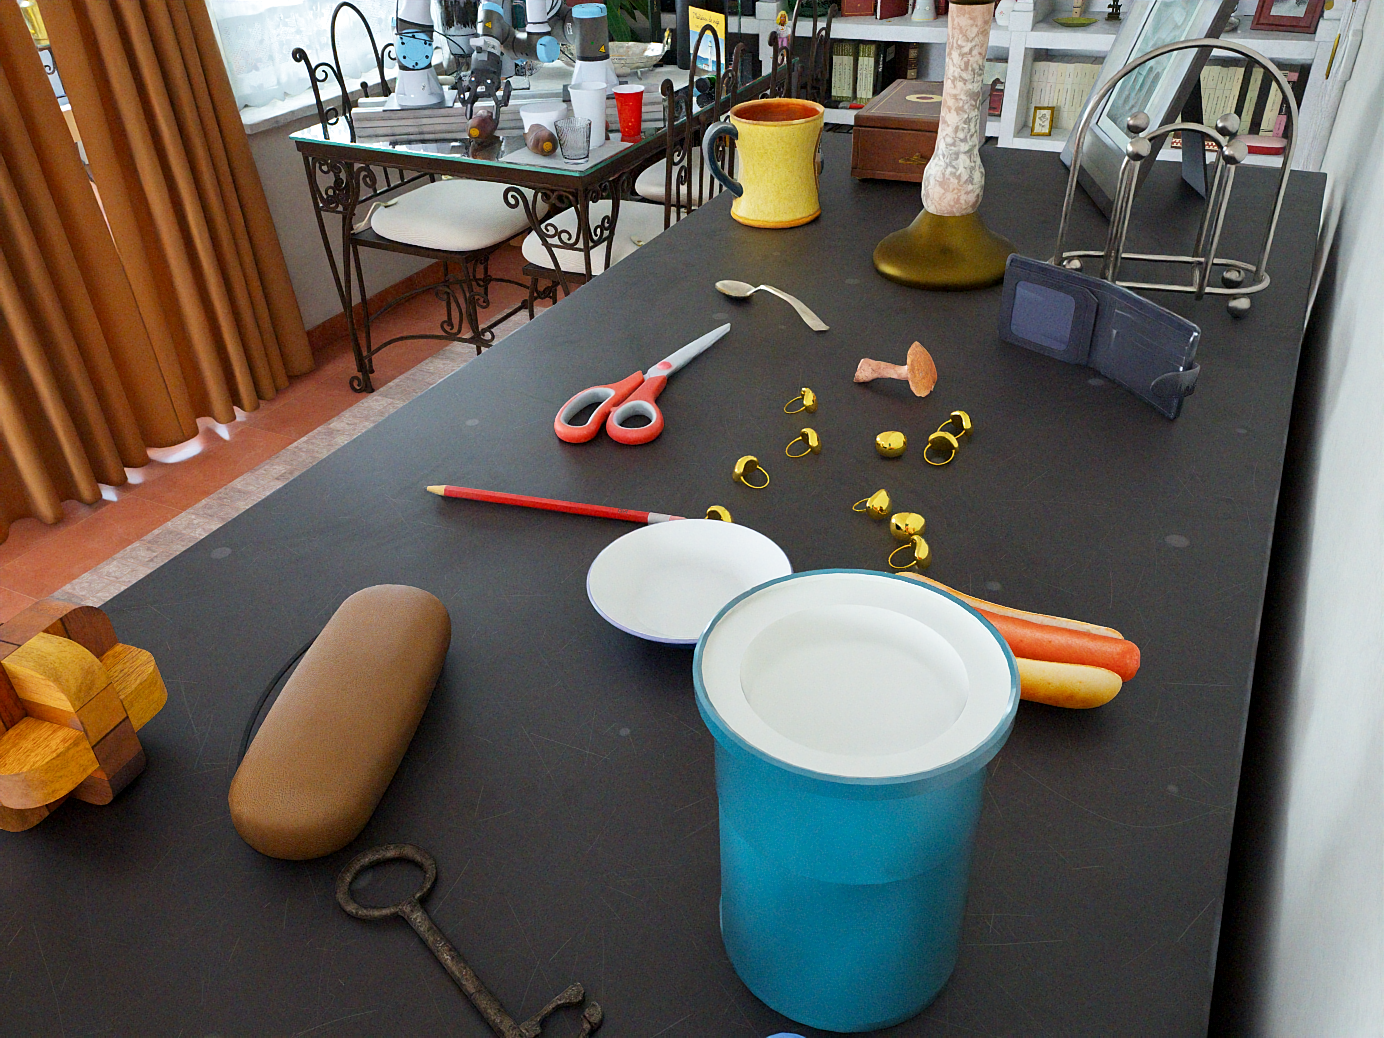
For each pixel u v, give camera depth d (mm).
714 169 1083
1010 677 354
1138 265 981
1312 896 383
